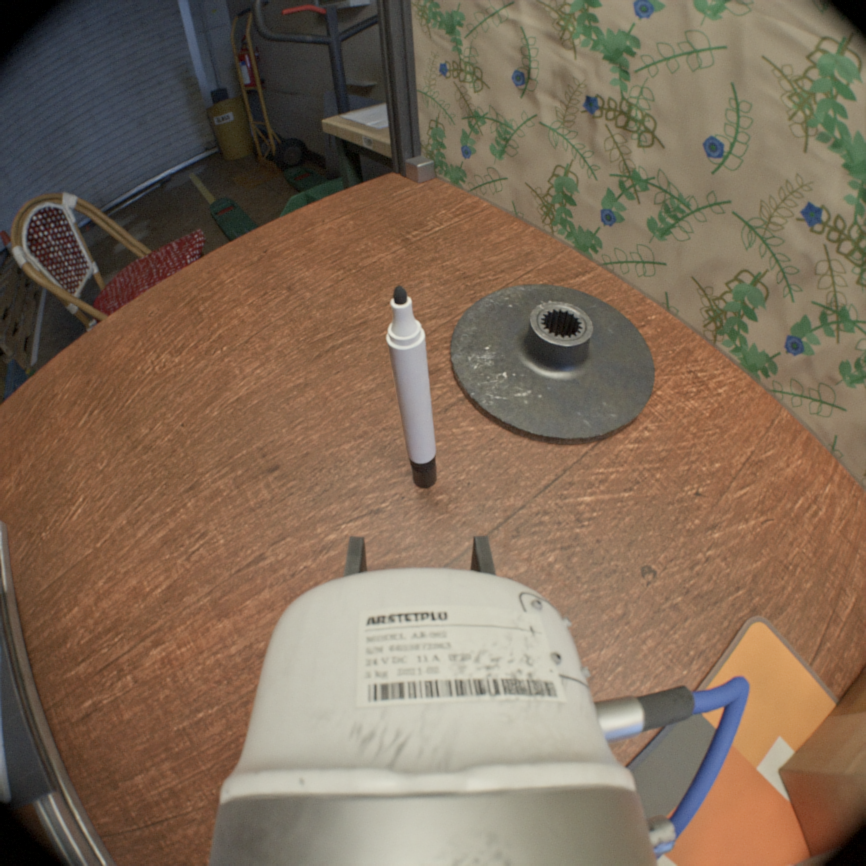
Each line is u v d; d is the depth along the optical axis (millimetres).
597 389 298
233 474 280
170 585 235
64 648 202
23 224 775
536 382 303
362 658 69
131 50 1818
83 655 201
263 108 2074
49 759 142
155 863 125
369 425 298
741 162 214
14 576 227
